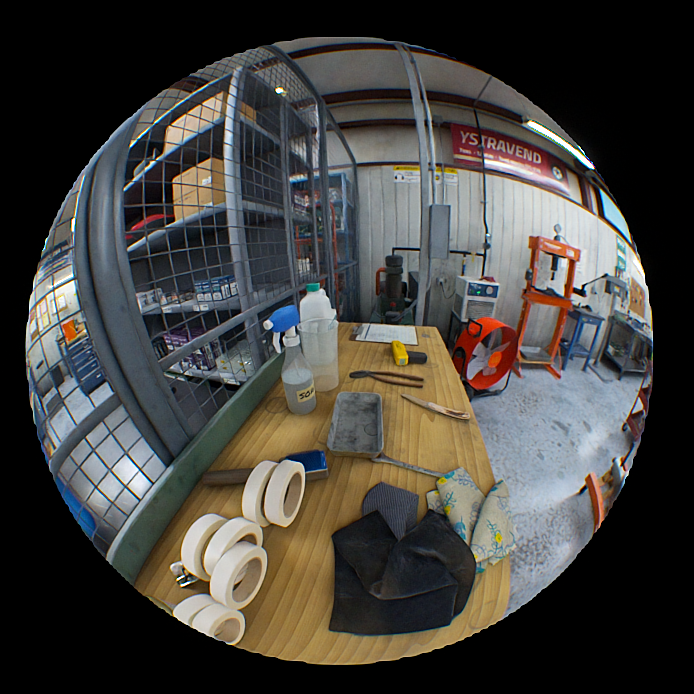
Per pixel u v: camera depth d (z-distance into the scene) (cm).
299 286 98.0
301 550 25.8
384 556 23.1
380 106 168.0
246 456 43.3
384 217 228.7
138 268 119.0
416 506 31.5
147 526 20.6
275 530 28.8
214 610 10.0
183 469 32.2
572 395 159.1
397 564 21.0
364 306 286.7
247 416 54.5
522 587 35.3
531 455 115.0
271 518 25.5
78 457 30.0
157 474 35.8
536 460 109.8
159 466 38.0
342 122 178.3
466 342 166.1
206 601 11.2
